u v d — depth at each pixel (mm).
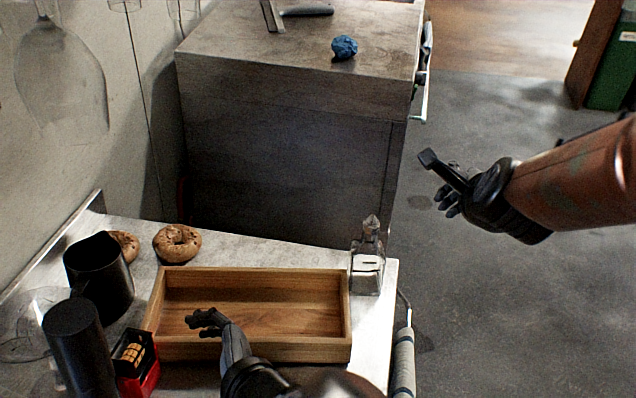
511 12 4779
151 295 841
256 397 564
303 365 815
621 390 1866
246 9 1422
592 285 2239
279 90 1211
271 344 785
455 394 1814
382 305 913
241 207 1443
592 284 2243
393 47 1272
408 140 3068
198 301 889
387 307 911
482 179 556
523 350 1968
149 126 1219
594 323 2084
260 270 891
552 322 2076
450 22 4552
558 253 2380
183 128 1422
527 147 3057
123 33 1063
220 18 1364
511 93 3573
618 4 3029
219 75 1216
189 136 1332
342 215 1397
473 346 1969
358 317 891
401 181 2752
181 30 1298
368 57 1223
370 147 1257
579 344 2003
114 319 869
